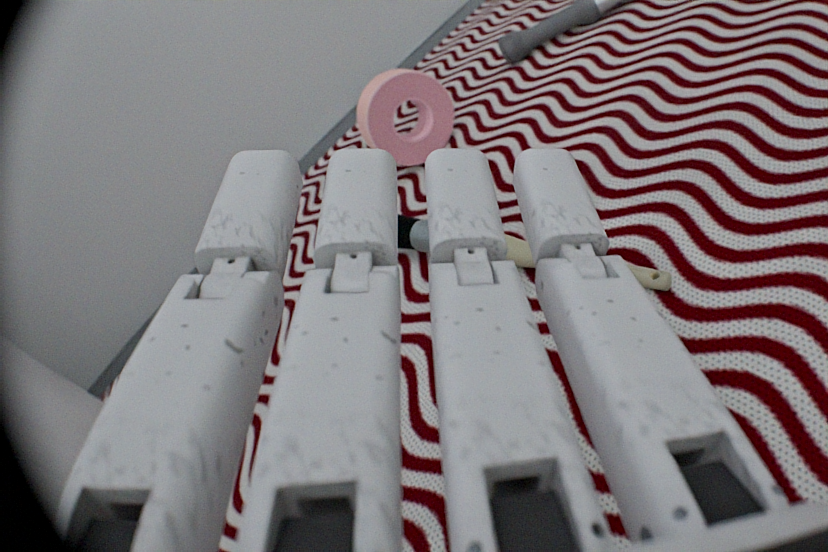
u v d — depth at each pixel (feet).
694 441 0.168
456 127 1.234
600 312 0.223
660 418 0.171
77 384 1.436
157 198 1.476
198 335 0.190
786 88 0.726
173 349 0.181
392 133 1.095
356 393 0.172
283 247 0.270
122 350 1.510
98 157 1.334
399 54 1.870
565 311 0.233
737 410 0.473
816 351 0.468
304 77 1.671
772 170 0.642
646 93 0.907
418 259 0.936
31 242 1.260
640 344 0.206
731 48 0.864
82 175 1.317
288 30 1.590
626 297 0.234
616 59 1.046
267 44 1.561
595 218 0.293
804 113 0.675
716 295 0.569
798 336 0.487
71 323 1.389
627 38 1.083
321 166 1.569
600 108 0.953
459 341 0.200
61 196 1.291
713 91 0.811
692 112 0.804
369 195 0.282
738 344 0.517
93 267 1.399
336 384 0.175
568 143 0.931
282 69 1.616
